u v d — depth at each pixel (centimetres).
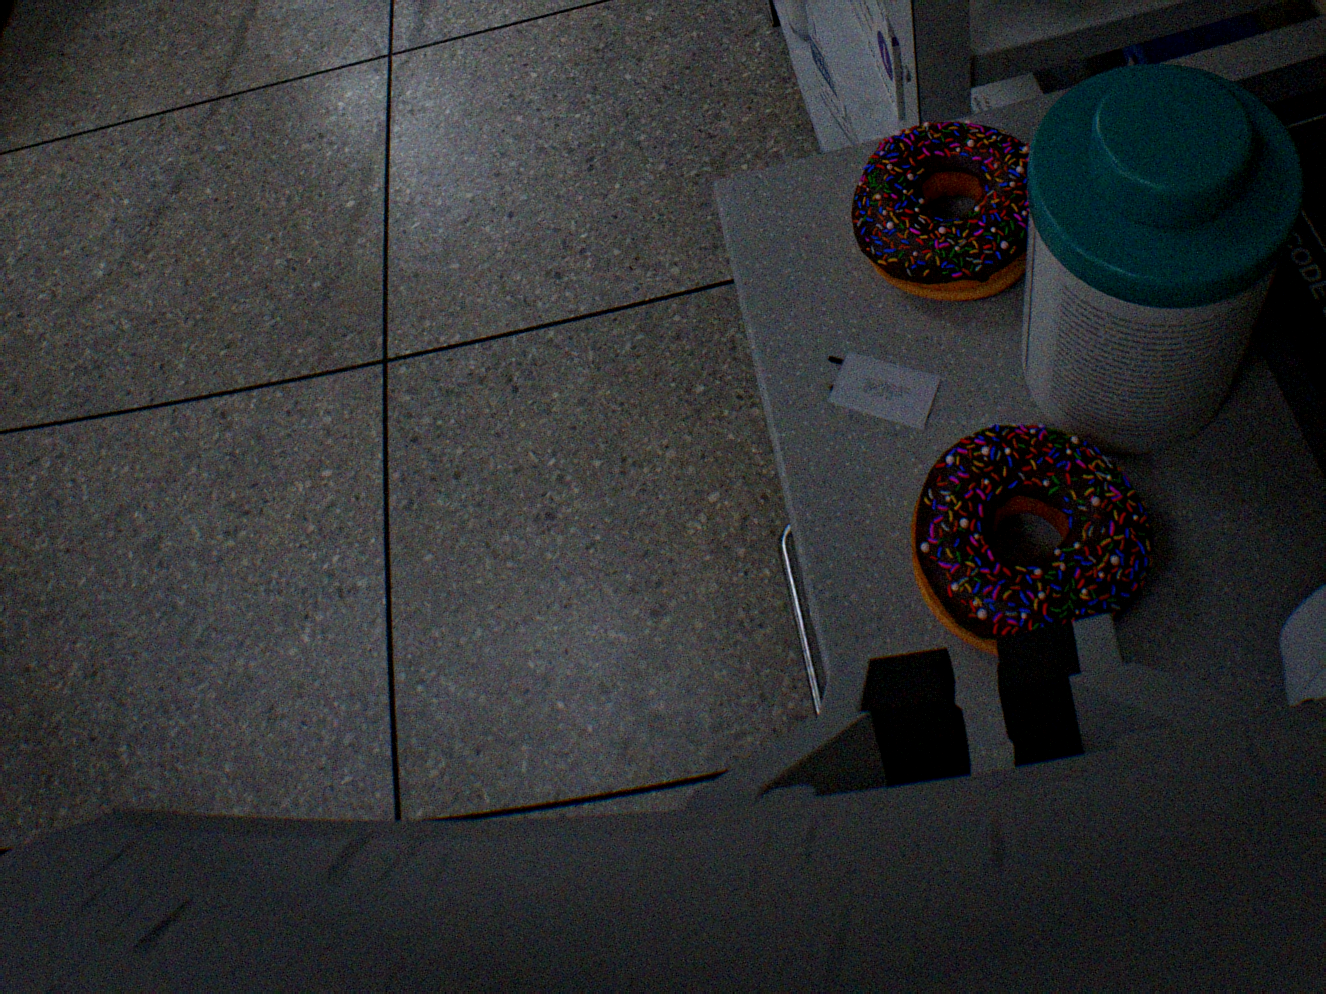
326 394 164.4
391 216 186.9
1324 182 58.5
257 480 155.5
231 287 181.7
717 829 8.7
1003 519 50.3
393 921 8.0
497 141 194.8
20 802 123.1
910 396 55.6
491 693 129.3
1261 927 5.7
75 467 160.7
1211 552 47.0
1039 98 67.5
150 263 188.1
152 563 147.7
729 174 181.2
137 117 215.3
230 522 151.1
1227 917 5.9
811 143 182.7
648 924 7.5
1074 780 8.1
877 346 58.1
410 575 142.1
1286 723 7.9
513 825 9.5
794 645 128.2
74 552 150.1
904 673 12.7
